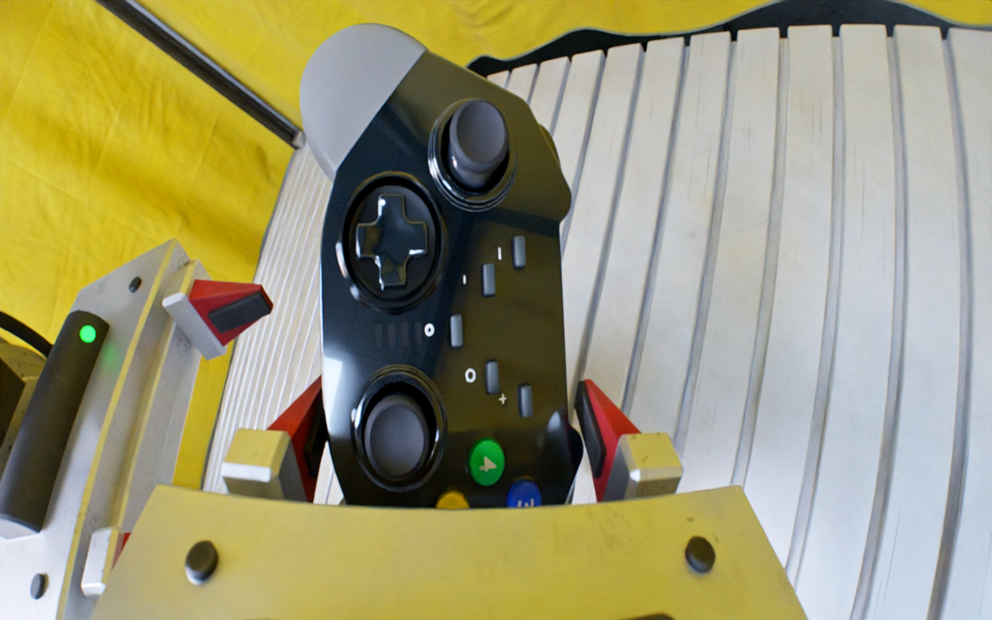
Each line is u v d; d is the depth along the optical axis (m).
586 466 0.318
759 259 0.275
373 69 0.107
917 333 0.196
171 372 0.122
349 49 0.109
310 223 0.789
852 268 0.231
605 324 0.341
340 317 0.101
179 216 0.787
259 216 0.957
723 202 0.303
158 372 0.116
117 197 0.668
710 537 0.071
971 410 0.165
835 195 0.258
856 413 0.211
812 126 0.268
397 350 0.104
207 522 0.062
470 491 0.107
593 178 0.387
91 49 0.584
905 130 0.222
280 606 0.054
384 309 0.102
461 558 0.066
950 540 0.160
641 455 0.089
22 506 0.071
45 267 0.567
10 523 0.068
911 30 0.226
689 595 0.062
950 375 0.177
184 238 0.799
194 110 0.790
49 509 0.078
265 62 0.733
